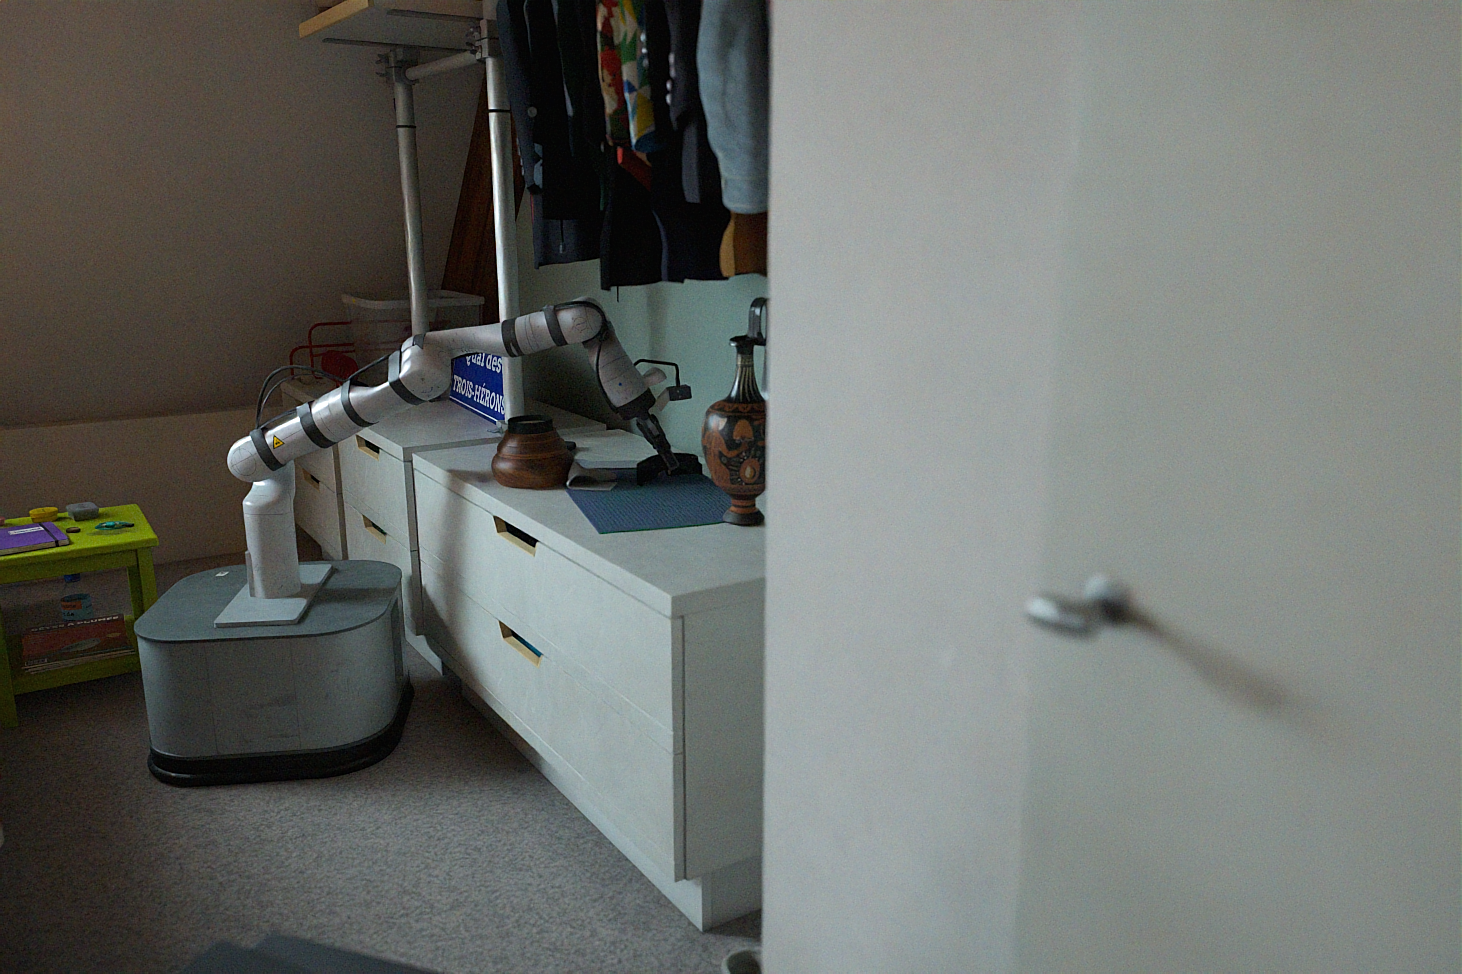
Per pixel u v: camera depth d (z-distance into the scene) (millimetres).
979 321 795
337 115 3008
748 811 1711
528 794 2158
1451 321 447
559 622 1891
